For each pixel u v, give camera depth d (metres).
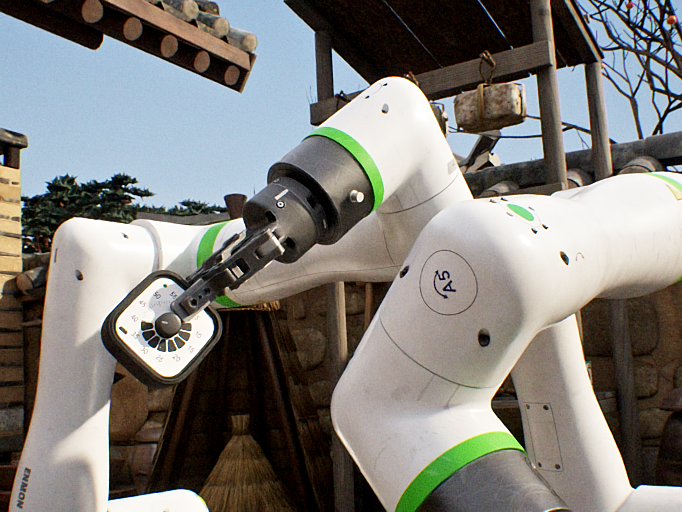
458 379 0.531
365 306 3.122
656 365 2.585
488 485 0.501
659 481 2.084
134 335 0.670
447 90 2.306
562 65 2.801
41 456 1.003
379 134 0.789
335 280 0.995
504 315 0.507
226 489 2.701
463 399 0.541
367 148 0.778
